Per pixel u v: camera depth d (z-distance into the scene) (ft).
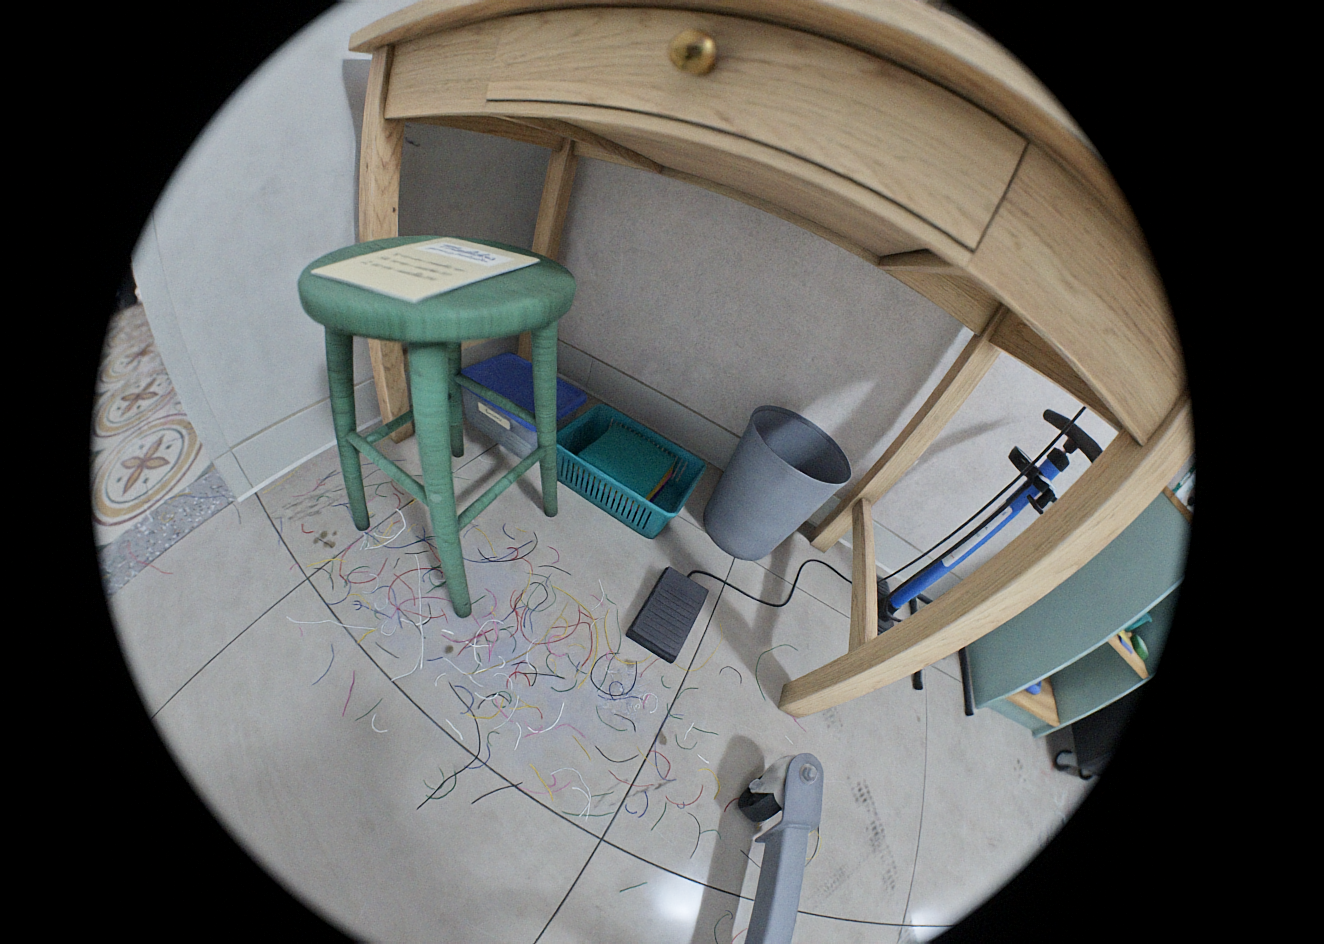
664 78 0.587
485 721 1.285
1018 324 1.201
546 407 1.599
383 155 1.072
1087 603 1.348
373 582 1.537
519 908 0.733
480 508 1.421
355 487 1.481
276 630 1.135
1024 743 1.640
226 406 1.204
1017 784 1.342
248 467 1.454
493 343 3.119
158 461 1.239
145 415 1.341
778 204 1.633
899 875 0.953
